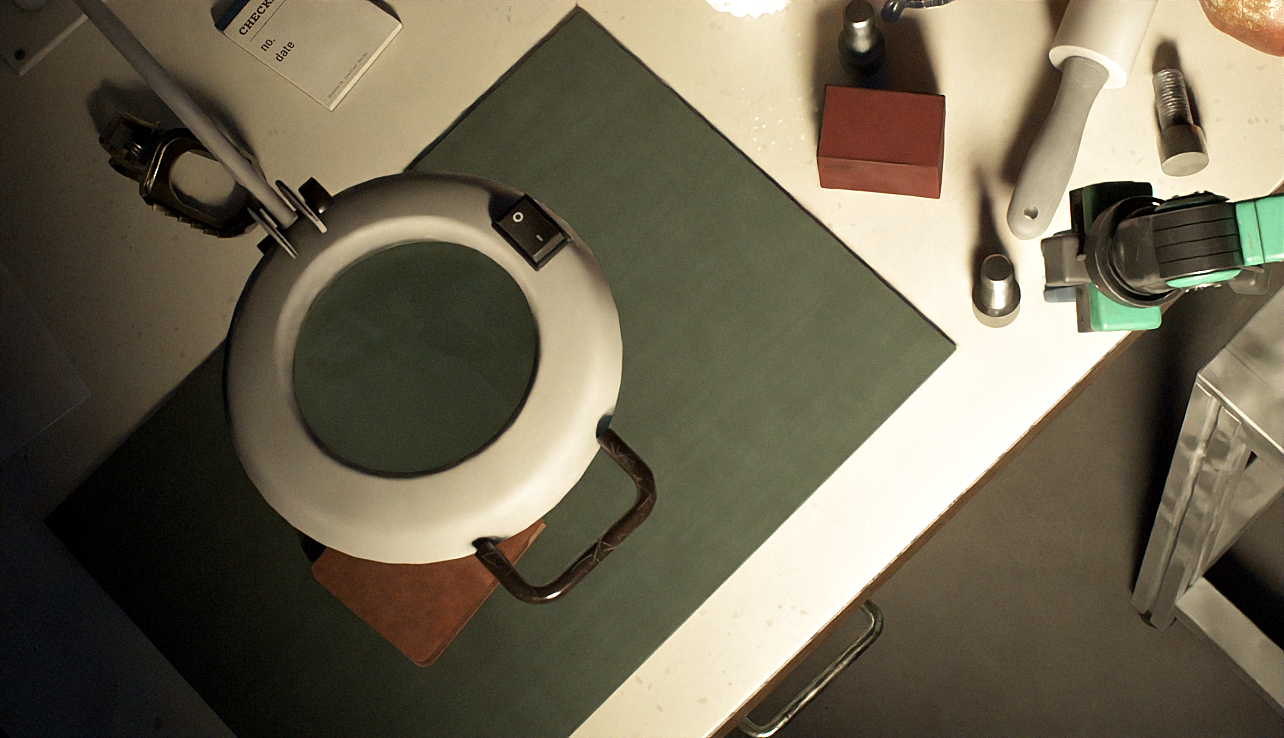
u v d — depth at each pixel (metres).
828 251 1.545
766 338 1.533
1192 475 1.799
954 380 1.513
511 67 1.617
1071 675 2.245
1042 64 1.571
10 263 1.619
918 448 1.503
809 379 1.521
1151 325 1.296
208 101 1.637
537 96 1.604
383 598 1.496
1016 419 1.501
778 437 1.512
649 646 1.482
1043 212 1.504
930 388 1.514
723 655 1.478
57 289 1.609
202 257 1.603
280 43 1.635
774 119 1.582
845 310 1.532
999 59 1.575
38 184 1.635
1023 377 1.508
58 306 1.605
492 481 1.174
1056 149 1.513
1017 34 1.579
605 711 1.477
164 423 1.566
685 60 1.603
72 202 1.627
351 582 1.501
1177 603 2.114
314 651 1.507
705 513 1.503
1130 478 2.295
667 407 1.527
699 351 1.535
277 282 1.219
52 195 1.631
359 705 1.492
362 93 1.625
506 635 1.495
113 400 1.579
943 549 2.296
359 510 1.178
